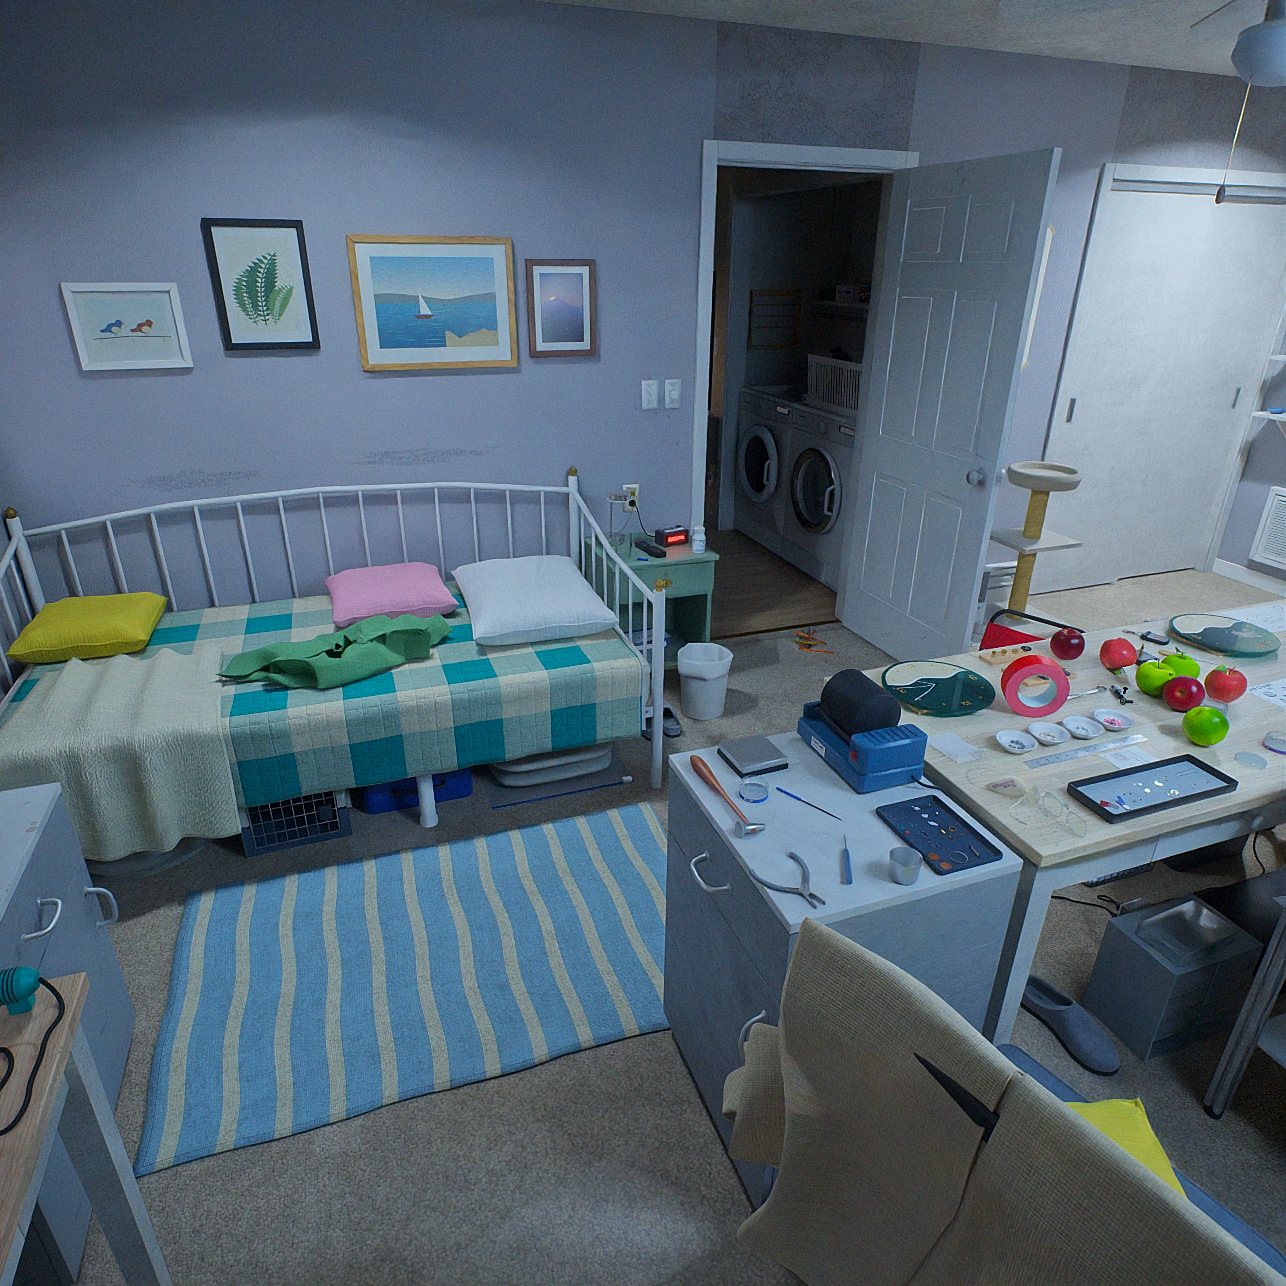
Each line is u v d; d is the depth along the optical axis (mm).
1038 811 1517
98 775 2181
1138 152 3725
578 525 3463
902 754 1545
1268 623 2323
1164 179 3808
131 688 2433
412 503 3237
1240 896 2276
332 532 3177
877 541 3827
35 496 2801
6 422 2694
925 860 1382
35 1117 963
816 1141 1030
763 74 3064
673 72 2960
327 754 2408
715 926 1560
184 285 2714
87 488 2844
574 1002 2050
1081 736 1738
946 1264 954
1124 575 4842
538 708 2580
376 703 2398
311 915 2314
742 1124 1104
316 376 2950
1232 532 4849
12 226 2510
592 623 2775
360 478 3135
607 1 2739
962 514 3307
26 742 2162
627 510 3552
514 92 2818
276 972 2129
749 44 3009
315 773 2419
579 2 2752
